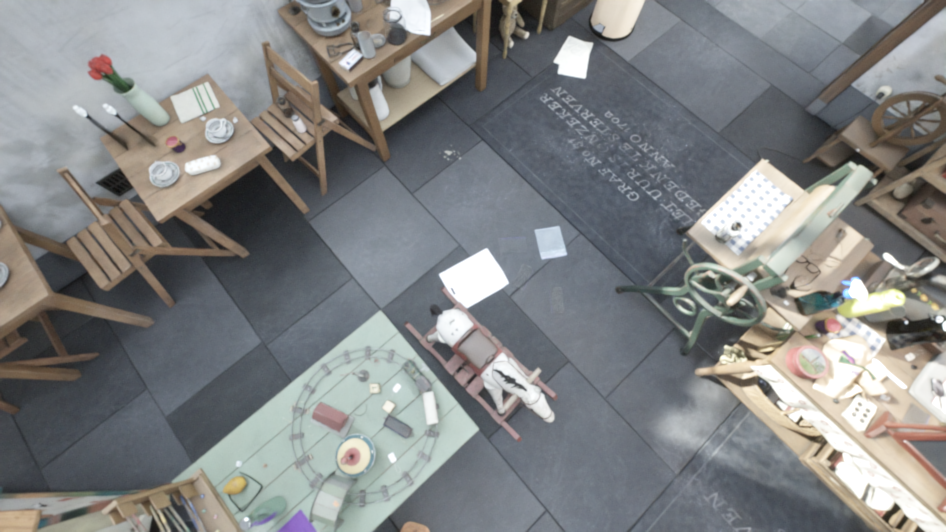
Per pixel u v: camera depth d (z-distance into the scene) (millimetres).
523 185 2798
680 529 2150
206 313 2520
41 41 1660
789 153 2875
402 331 2482
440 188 2792
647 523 2159
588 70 3108
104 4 1709
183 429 2310
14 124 1798
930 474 1522
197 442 2288
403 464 1688
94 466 2250
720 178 2812
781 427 2168
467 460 2257
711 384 2382
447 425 1736
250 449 1707
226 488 1613
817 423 1700
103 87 1925
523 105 3007
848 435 1601
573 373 2403
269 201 2763
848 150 2787
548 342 2460
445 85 2786
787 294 1674
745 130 2936
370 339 1851
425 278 2589
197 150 2028
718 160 2857
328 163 2856
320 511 1506
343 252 2645
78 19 1688
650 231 2688
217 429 2309
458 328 1919
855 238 1751
